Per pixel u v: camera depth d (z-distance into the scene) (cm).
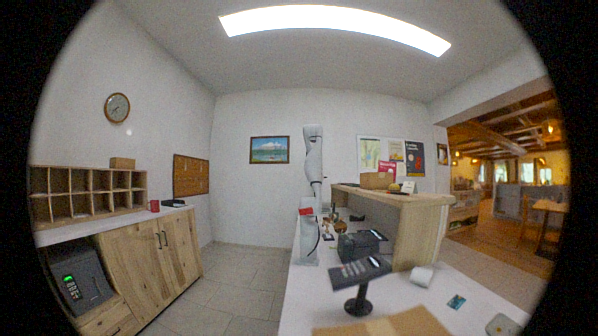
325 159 223.8
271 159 225.2
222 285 128.2
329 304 40.1
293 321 32.9
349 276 34.6
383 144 219.5
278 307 106.7
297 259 71.9
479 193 204.8
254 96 227.8
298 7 77.7
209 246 216.2
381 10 69.3
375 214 125.5
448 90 152.3
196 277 120.0
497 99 70.2
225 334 67.3
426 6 44.5
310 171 73.8
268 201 226.5
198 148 198.7
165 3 38.2
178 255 102.1
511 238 91.3
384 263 34.5
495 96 68.8
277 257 205.8
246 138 227.9
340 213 180.3
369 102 221.3
